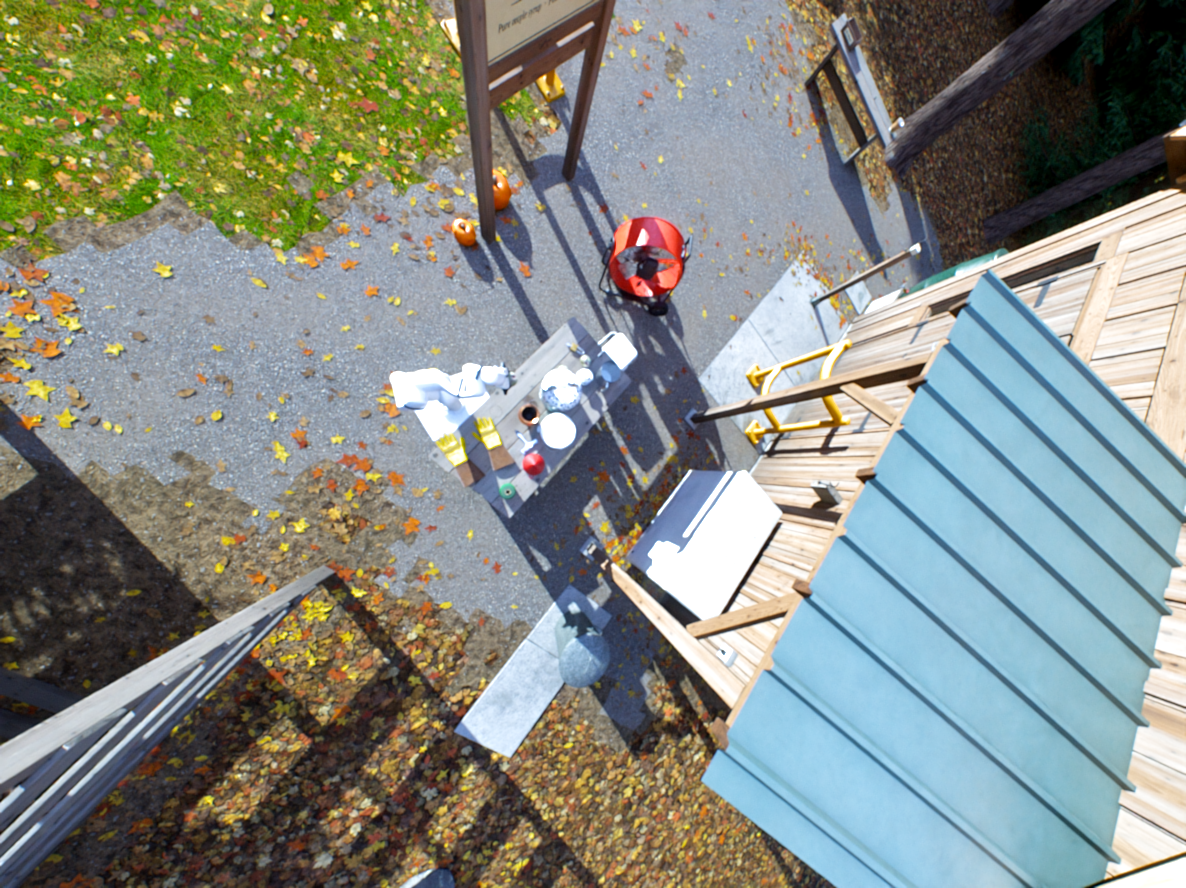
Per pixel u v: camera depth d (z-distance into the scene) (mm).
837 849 766
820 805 774
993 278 1201
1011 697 940
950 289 3245
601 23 1739
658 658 3188
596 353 2035
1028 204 5286
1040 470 1113
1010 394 1141
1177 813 902
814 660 828
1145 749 994
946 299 3180
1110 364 1773
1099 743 982
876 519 937
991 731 907
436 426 1853
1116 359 1769
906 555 939
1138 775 975
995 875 842
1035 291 2474
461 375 1898
